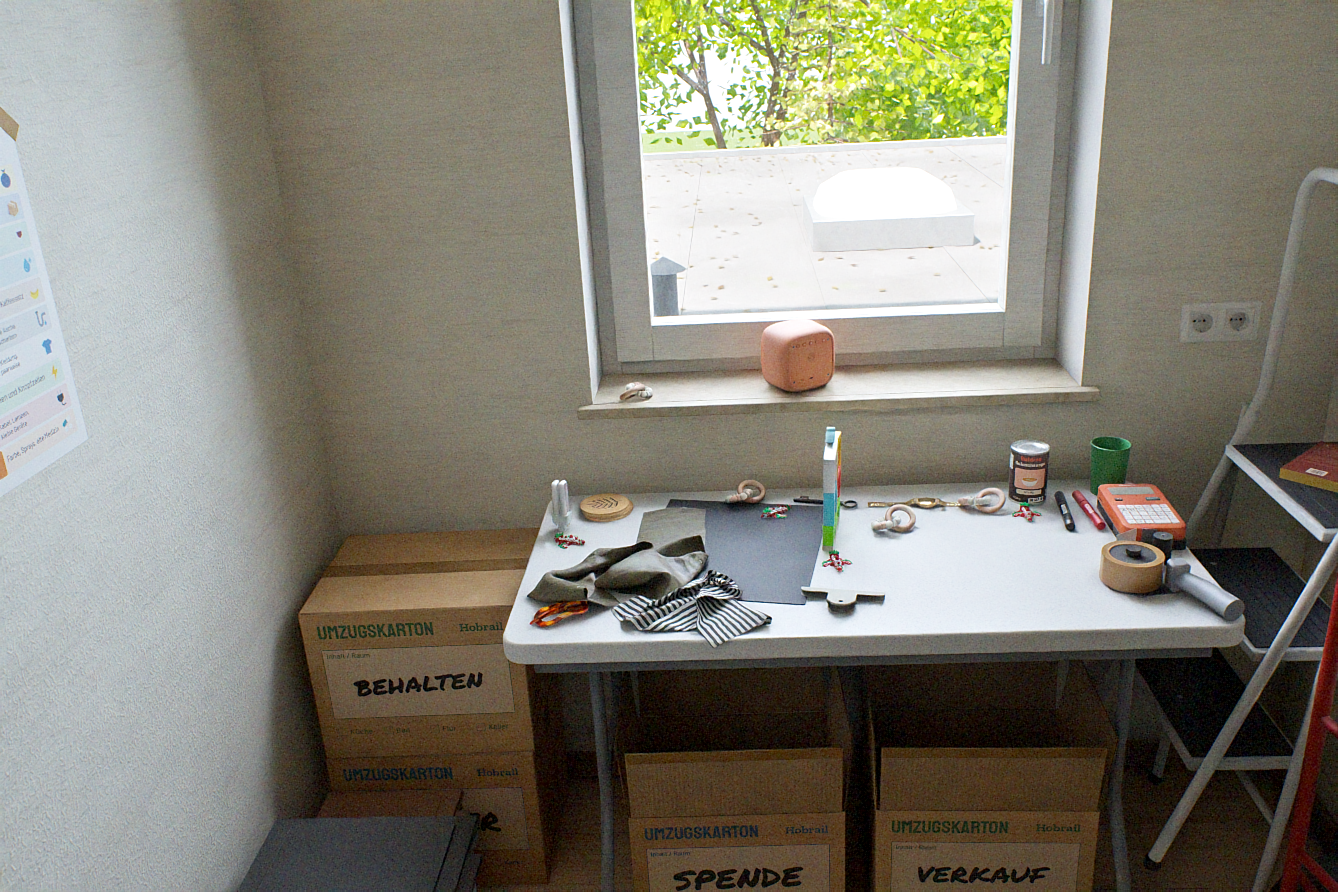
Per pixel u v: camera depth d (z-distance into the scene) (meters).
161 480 1.754
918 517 2.231
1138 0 2.068
